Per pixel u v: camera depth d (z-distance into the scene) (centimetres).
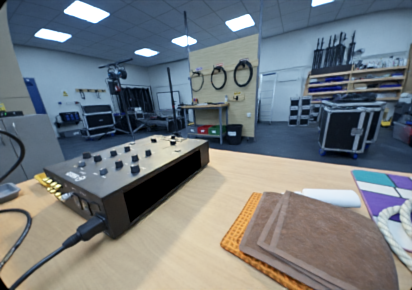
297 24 422.8
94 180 27.3
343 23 410.4
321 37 438.0
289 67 491.5
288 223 23.2
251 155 56.3
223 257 21.4
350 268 17.1
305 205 26.7
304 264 17.8
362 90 414.8
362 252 18.5
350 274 16.6
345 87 433.8
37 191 42.0
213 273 19.6
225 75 304.1
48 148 150.5
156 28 384.0
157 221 28.4
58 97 507.4
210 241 23.8
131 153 40.4
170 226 27.1
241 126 298.3
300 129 405.0
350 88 426.1
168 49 538.8
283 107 530.5
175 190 37.5
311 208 26.0
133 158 34.6
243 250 20.6
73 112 514.1
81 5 281.6
